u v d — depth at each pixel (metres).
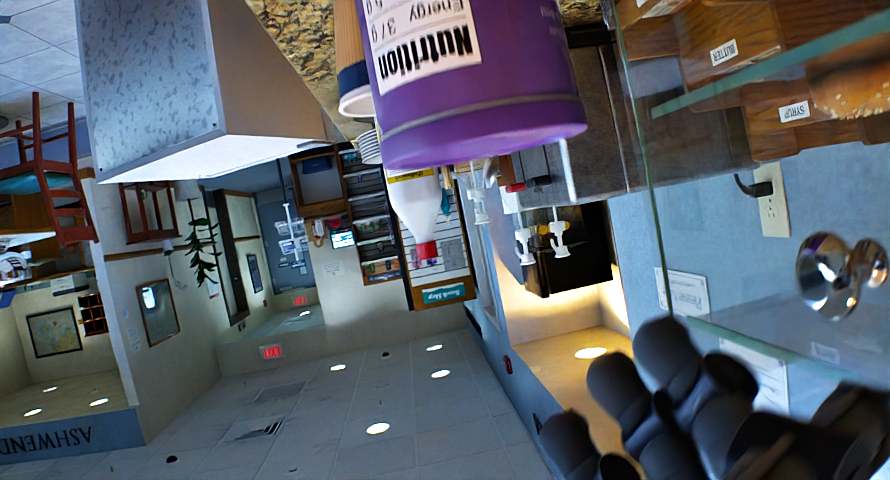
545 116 0.242
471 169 1.325
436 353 6.774
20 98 2.701
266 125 1.300
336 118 0.966
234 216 9.745
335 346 7.682
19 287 7.183
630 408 0.131
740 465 0.070
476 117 0.236
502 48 0.236
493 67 0.236
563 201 0.697
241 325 8.821
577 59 0.652
